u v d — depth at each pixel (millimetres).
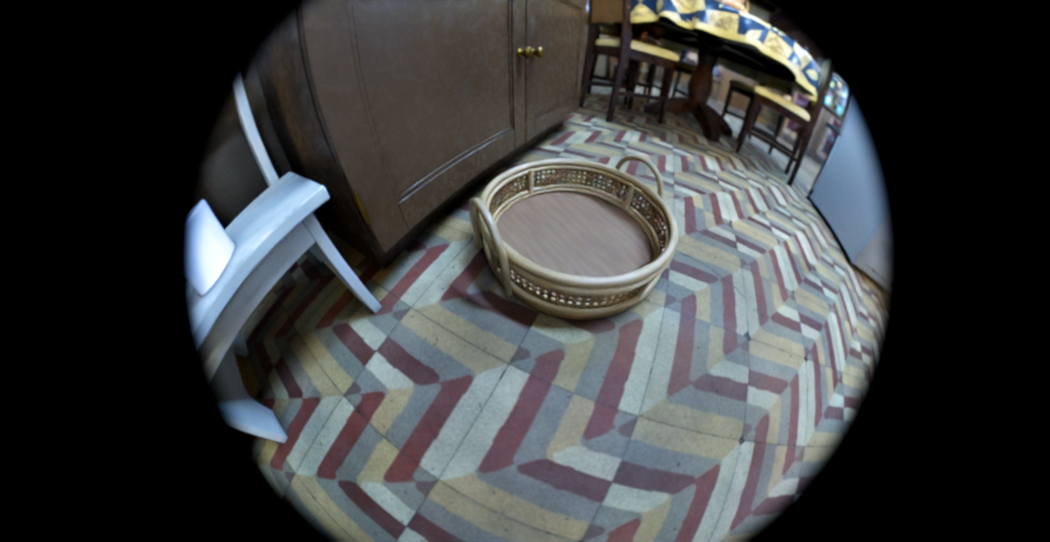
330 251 255
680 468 212
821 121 1697
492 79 419
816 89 464
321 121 182
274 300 356
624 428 263
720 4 398
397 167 320
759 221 598
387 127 271
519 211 548
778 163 1170
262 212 176
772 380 274
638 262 451
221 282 100
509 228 508
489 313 384
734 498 154
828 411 186
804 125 638
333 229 478
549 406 288
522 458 239
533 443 253
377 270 435
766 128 2695
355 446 214
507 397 295
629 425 266
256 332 292
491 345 347
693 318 375
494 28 339
